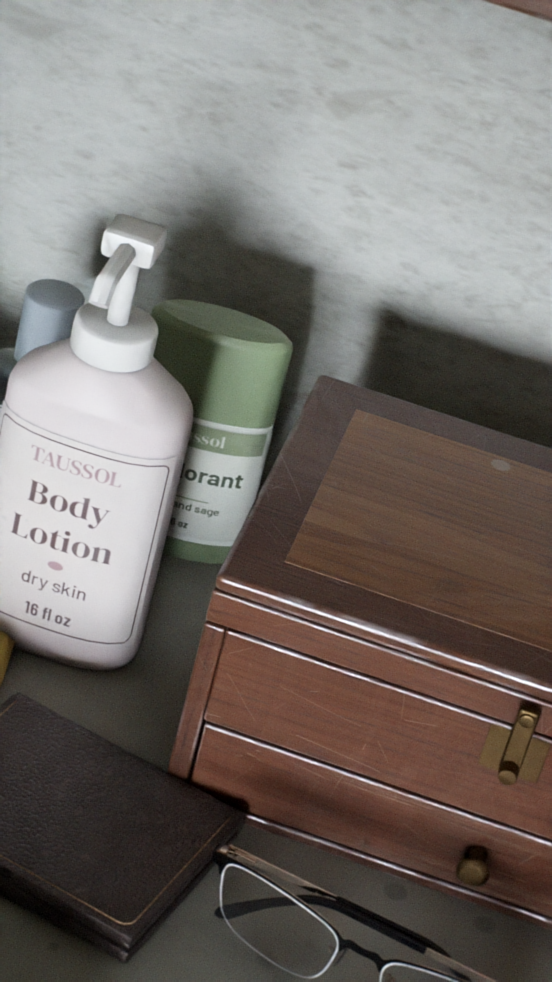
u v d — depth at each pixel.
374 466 0.999
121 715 1.014
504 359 1.143
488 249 1.117
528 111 1.077
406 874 0.965
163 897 0.910
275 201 1.136
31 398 0.967
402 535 0.962
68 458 0.974
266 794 0.963
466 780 0.933
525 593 0.947
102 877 0.912
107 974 0.891
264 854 0.963
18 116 1.152
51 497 0.986
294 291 1.157
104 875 0.913
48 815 0.933
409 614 0.919
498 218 1.107
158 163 1.143
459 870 0.940
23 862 0.909
